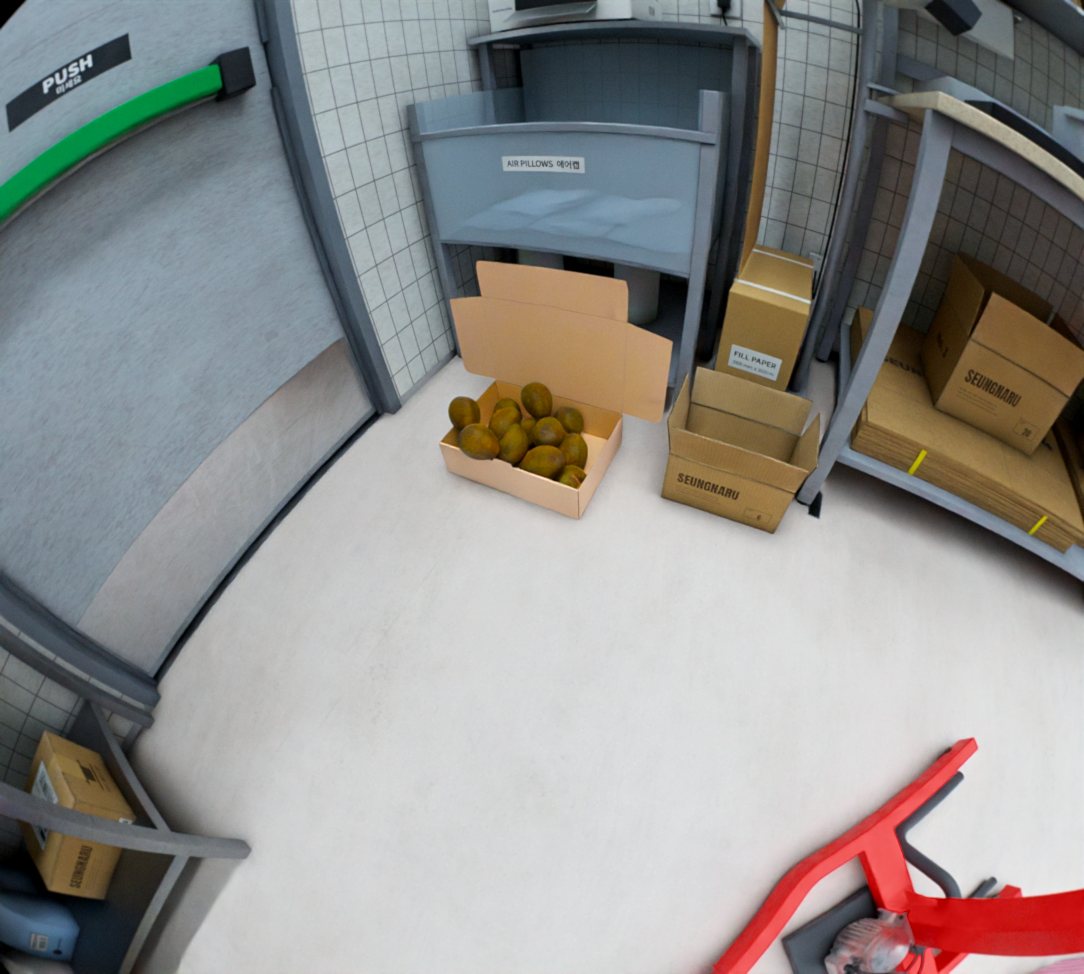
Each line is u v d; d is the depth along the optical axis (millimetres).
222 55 352
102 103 233
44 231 275
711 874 525
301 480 1075
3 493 345
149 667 727
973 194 654
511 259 1385
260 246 716
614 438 1030
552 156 763
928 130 314
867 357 636
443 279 1169
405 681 772
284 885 502
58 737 351
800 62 676
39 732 377
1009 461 674
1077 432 724
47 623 442
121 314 499
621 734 697
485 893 530
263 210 678
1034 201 516
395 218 949
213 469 815
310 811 606
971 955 226
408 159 885
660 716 710
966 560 814
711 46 757
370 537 981
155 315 568
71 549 512
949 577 796
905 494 955
